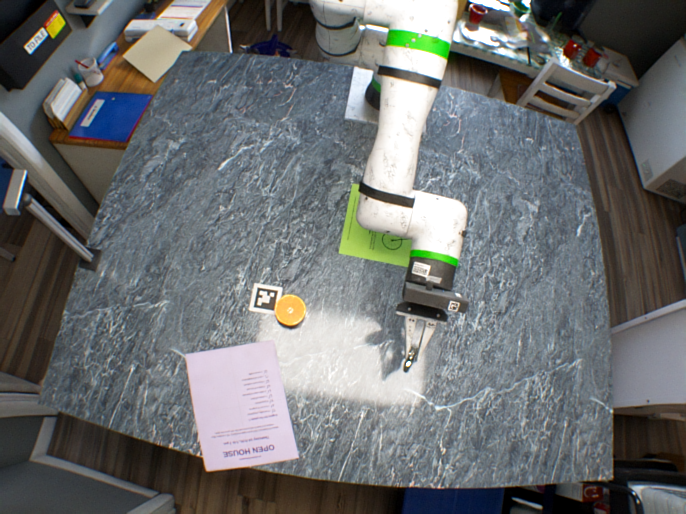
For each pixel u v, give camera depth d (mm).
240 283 926
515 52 1709
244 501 1449
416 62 642
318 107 1177
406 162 738
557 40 1853
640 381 1350
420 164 1130
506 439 839
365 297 949
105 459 1420
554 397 892
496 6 1751
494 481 794
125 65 1384
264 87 1191
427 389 874
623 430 1730
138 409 773
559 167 1208
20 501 978
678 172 2181
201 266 931
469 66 2721
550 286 1019
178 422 777
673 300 2116
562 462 821
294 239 988
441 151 1160
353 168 1096
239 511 1426
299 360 870
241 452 770
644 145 2450
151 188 1001
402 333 923
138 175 1013
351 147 1125
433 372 892
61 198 1382
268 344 876
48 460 1322
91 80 1295
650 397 1266
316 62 1265
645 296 2097
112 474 1398
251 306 907
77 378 774
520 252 1051
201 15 1557
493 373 905
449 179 1121
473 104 1270
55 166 1301
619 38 2520
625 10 2309
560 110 1738
